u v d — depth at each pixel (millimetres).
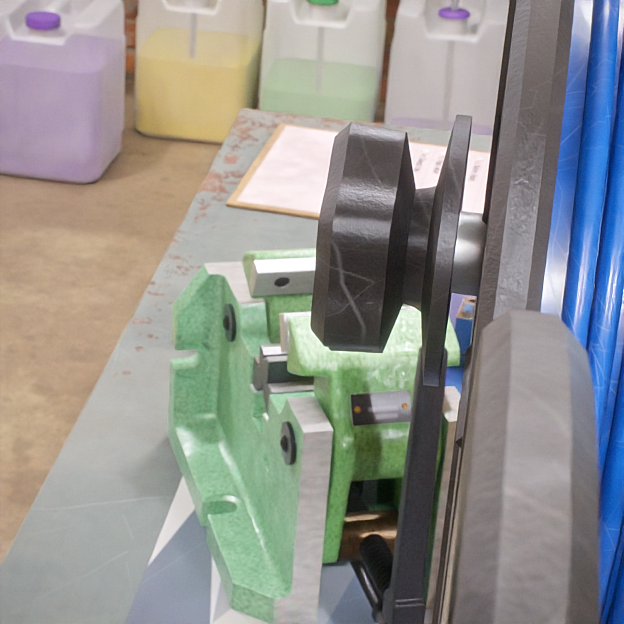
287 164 1689
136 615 1024
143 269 3458
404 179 432
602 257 357
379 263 422
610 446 360
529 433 162
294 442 985
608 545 366
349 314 429
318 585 1019
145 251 3536
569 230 362
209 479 1128
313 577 1016
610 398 360
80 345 3147
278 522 1038
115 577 1058
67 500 1132
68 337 3172
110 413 1238
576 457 160
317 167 1687
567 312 356
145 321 1372
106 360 3102
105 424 1223
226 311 1132
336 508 1002
